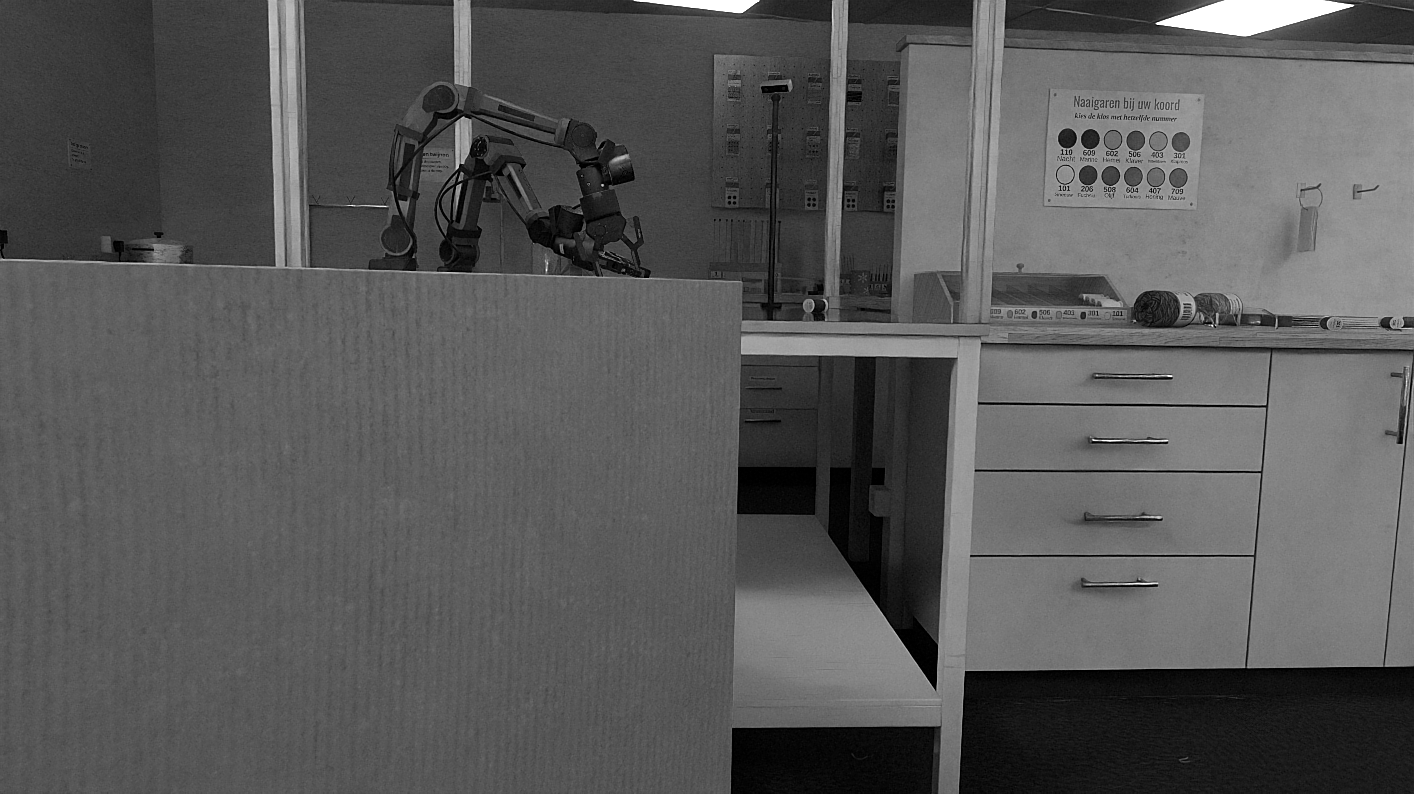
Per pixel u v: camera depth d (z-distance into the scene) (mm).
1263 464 2136
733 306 623
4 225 3560
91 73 4111
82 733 376
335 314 434
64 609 368
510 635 519
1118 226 2588
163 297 383
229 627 413
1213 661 2178
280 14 1473
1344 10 4504
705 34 4818
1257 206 2610
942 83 2512
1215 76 2563
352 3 4680
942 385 2286
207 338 396
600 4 4637
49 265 355
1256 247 2622
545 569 532
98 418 370
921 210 2544
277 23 1465
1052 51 2524
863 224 4979
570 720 555
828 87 4860
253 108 4699
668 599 604
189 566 399
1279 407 2123
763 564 2447
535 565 527
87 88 4083
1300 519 2156
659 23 4796
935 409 2338
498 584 511
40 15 3759
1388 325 2392
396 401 459
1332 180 2617
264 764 429
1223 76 2564
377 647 463
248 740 423
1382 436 2149
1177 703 2212
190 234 4741
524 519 519
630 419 568
